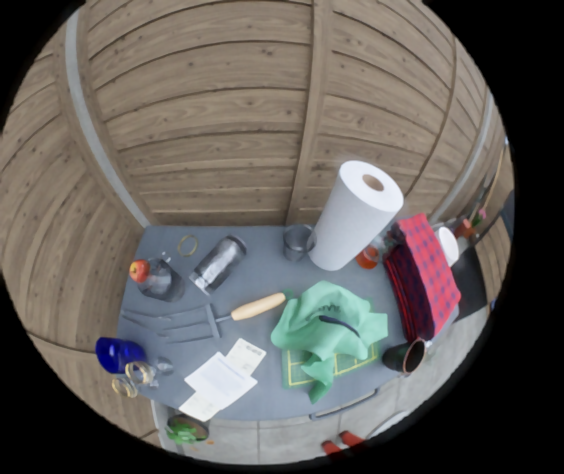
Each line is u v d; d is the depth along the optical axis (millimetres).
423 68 135
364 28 131
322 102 278
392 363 109
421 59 116
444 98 161
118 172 391
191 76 245
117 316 325
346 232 230
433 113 223
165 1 88
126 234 479
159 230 422
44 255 115
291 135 360
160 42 171
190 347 217
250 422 223
